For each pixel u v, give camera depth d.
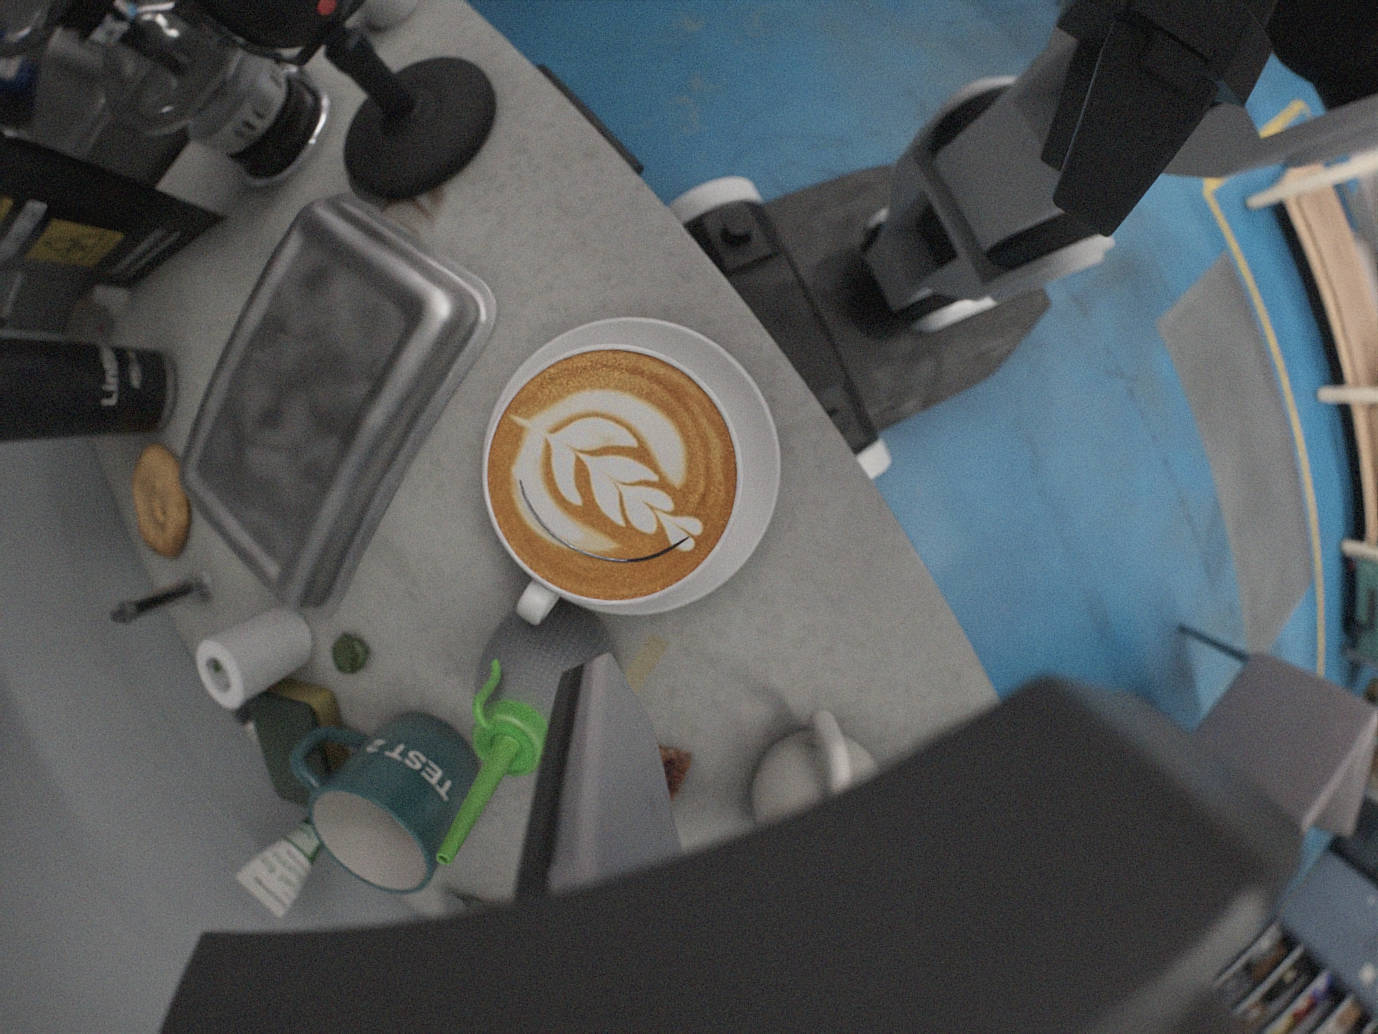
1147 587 1.088
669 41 0.876
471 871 0.314
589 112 0.303
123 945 0.103
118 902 0.120
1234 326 0.970
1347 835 0.477
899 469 1.033
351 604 0.281
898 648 0.288
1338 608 1.143
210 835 0.217
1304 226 0.746
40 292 0.184
